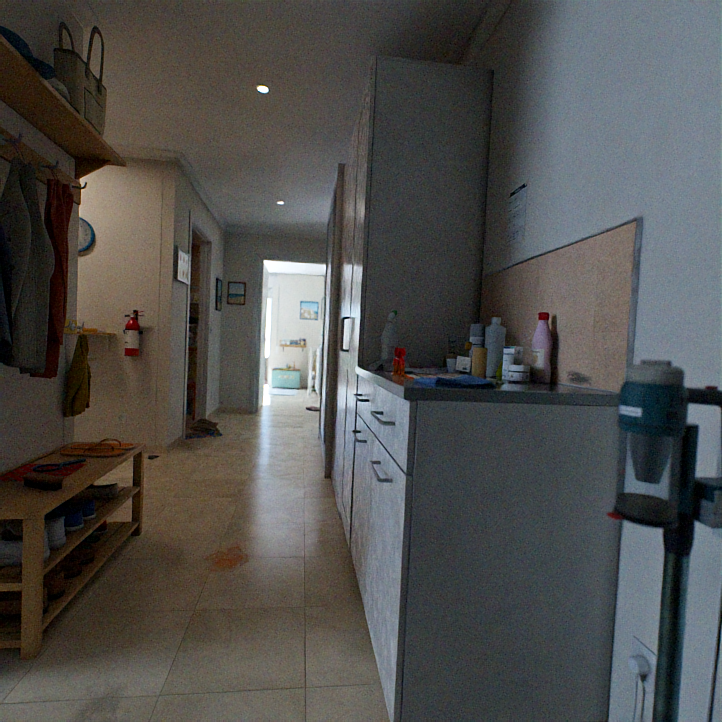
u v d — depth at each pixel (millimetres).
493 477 1059
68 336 2130
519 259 1700
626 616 1081
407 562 1043
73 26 2060
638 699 1034
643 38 1105
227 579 1857
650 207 1060
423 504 1040
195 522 2417
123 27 2214
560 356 1379
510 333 1718
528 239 1638
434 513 1044
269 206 5027
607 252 1183
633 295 1085
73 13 2046
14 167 1556
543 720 1104
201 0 2013
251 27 2172
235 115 3029
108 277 3685
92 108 1945
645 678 1006
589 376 1236
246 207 5105
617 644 1107
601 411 1088
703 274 911
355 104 2820
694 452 760
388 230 1982
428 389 1029
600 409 1088
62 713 1167
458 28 2113
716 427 869
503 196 1863
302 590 1801
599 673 1118
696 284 926
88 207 3642
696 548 901
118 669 1329
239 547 2149
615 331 1140
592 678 1117
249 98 2808
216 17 2115
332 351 3291
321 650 1453
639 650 1027
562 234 1421
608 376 1159
